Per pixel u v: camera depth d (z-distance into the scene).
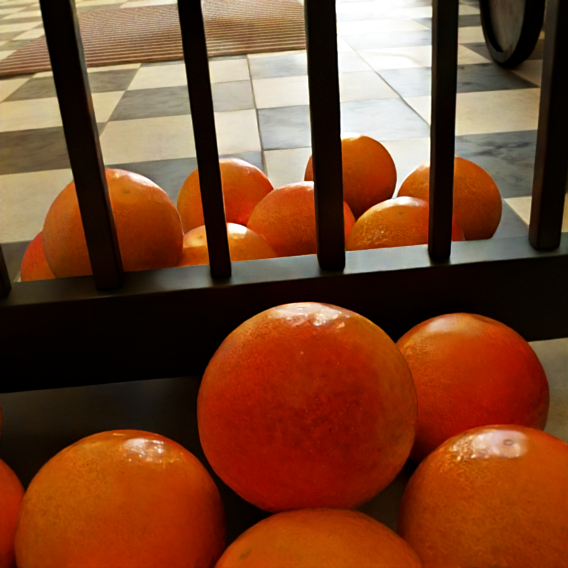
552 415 0.360
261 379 0.219
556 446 0.237
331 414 0.213
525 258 0.353
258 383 0.219
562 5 0.305
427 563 0.229
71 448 0.256
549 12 0.314
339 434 0.213
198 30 0.301
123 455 0.247
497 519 0.217
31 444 0.366
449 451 0.244
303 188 0.460
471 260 0.354
